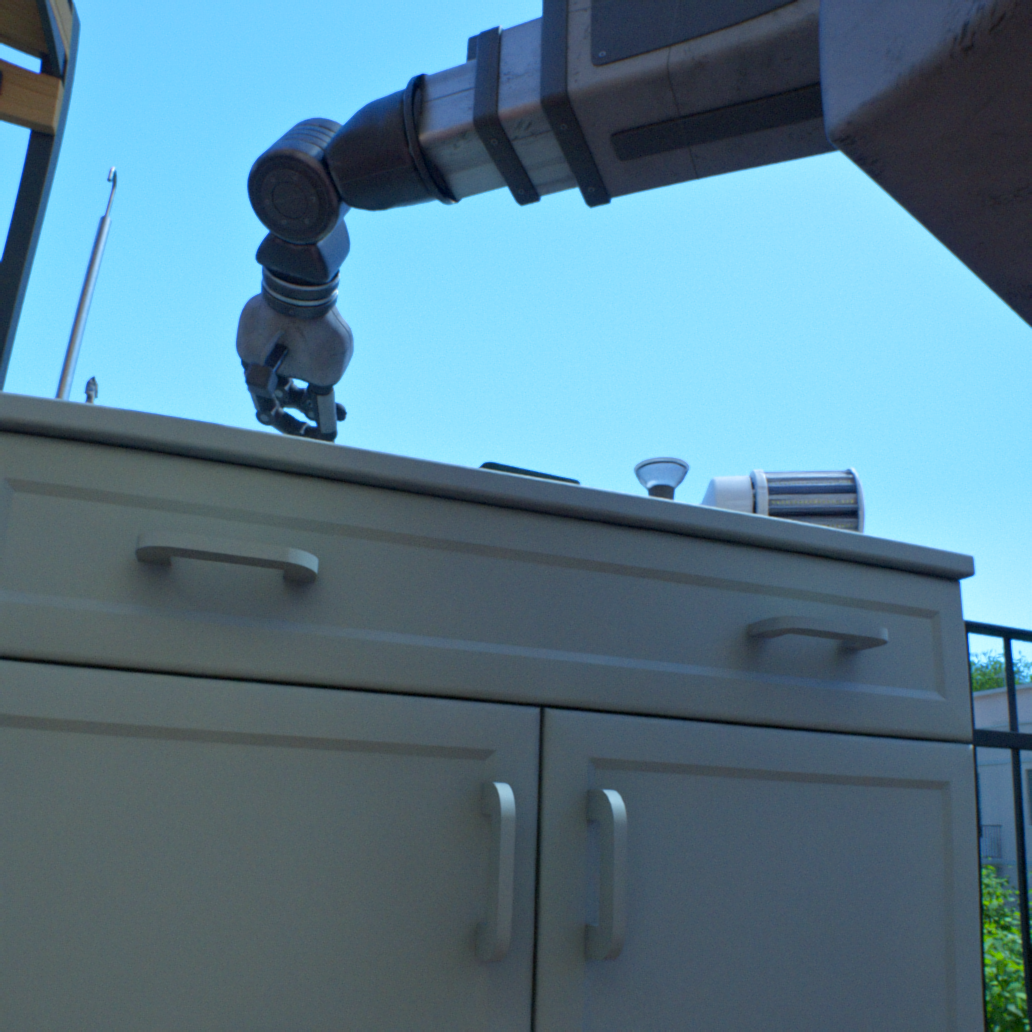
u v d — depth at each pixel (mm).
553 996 579
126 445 572
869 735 724
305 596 587
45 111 971
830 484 804
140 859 524
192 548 523
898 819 698
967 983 684
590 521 666
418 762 588
